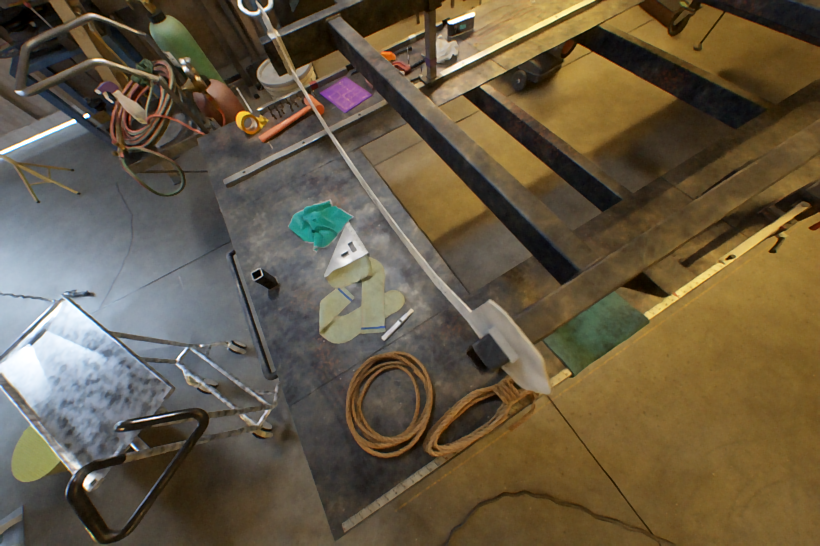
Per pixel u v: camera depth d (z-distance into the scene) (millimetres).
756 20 1342
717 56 2510
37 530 1564
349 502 662
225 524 1474
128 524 719
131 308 2111
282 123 1246
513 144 2353
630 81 2505
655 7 2790
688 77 1142
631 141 2222
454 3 3427
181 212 2473
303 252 976
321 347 827
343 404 754
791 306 1594
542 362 320
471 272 1911
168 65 1397
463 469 1453
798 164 463
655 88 2433
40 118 3131
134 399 892
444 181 2273
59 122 3211
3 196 2866
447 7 3407
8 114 2997
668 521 1282
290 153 1179
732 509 1274
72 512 1581
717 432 1396
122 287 2203
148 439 1699
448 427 702
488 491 1403
